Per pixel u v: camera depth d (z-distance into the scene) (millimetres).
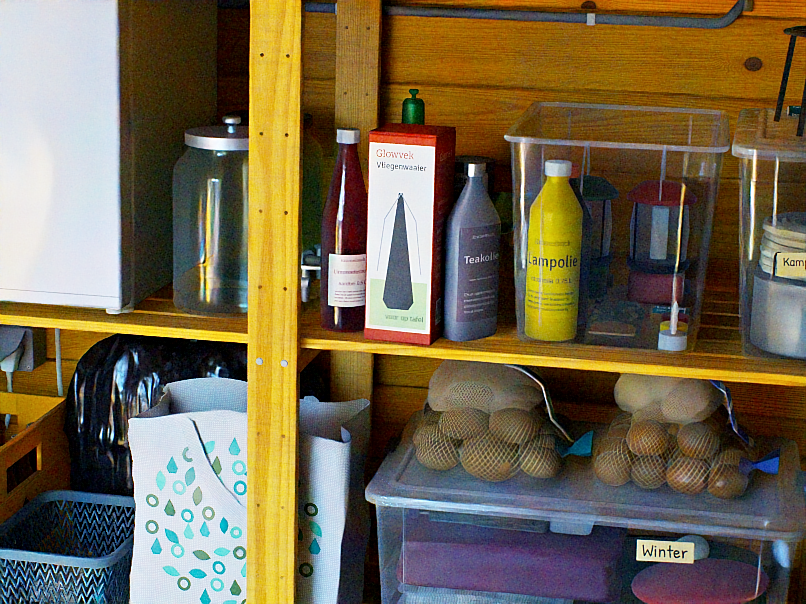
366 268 2276
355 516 2483
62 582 2462
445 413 2418
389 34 2693
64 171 2301
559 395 2769
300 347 2304
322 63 2724
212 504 2406
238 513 2387
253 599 2373
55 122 2288
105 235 2309
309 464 2363
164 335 2334
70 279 2334
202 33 2593
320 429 2521
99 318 2367
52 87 2277
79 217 2311
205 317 2401
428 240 2242
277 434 2311
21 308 2410
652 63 2624
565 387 2765
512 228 2433
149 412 2472
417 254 2250
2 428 2905
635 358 2239
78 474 2736
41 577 2595
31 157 2305
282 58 2195
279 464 2320
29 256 2338
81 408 2713
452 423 2413
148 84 2372
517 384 2557
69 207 2311
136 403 2667
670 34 2610
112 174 2288
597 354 2254
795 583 2763
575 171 2349
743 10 2564
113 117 2270
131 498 2679
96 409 2693
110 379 2674
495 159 2575
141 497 2437
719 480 2328
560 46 2646
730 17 2569
